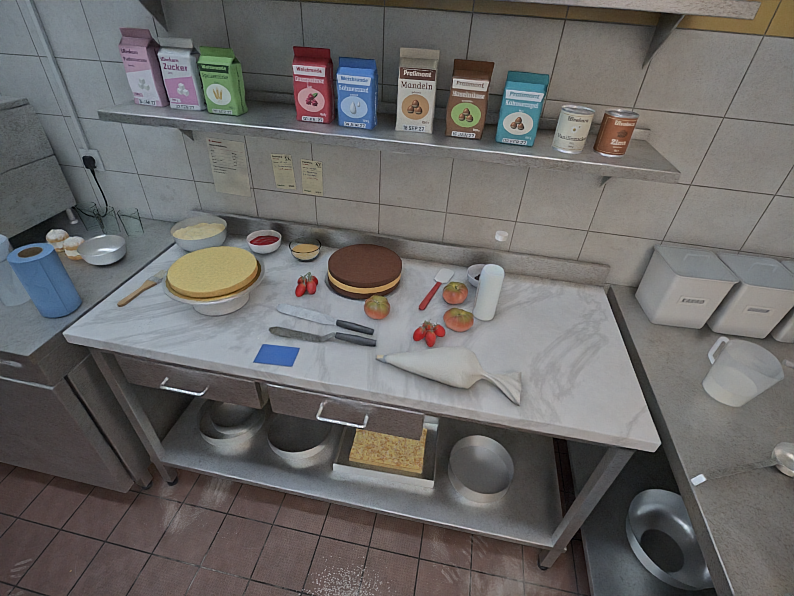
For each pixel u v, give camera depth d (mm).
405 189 1451
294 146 1433
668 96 1138
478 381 1101
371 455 1649
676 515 1488
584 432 998
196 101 1184
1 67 1459
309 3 1168
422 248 1552
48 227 1647
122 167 1618
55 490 1687
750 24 1013
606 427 1001
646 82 1128
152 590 1428
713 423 1026
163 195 1661
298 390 1165
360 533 1620
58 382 1203
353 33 1193
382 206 1507
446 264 1570
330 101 1123
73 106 1497
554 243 1465
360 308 1327
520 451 1726
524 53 1143
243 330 1215
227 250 1333
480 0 1091
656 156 1073
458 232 1511
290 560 1530
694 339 1286
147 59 1144
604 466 1125
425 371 1062
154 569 1480
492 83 1203
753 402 1088
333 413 1197
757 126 1138
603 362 1183
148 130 1501
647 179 998
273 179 1525
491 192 1399
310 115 1146
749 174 1214
